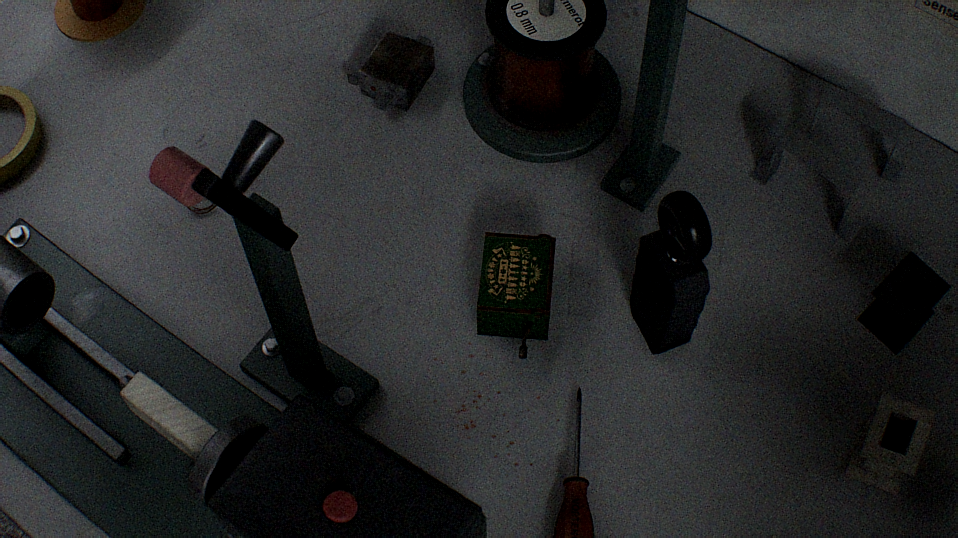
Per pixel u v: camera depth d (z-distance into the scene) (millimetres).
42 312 720
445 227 902
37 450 787
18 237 884
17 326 704
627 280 870
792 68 981
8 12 1053
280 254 676
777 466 779
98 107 981
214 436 619
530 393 821
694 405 810
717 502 767
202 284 880
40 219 917
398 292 871
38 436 793
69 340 822
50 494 782
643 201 895
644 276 793
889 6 866
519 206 911
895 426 767
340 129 959
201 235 905
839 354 826
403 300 867
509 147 928
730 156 931
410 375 832
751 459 784
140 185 934
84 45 1023
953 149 944
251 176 573
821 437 790
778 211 900
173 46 1017
